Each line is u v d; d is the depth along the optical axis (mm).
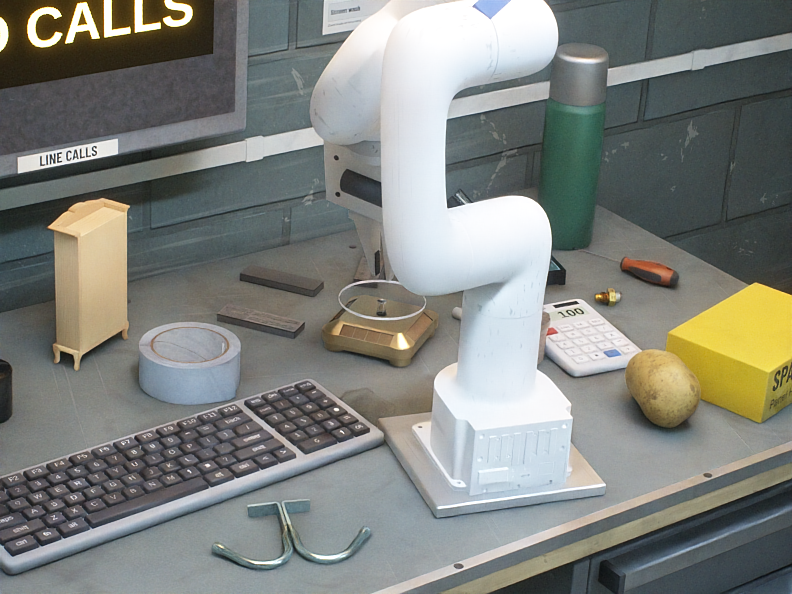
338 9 2360
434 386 1956
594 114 2411
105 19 2055
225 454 1945
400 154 1767
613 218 2593
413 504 1914
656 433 2070
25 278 2245
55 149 2083
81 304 2095
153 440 1954
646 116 2760
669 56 2740
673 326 2307
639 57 2705
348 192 2091
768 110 2914
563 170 2439
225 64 2169
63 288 2093
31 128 2054
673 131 2806
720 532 2058
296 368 2158
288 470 1938
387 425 2026
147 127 2141
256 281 2344
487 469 1903
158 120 2146
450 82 1743
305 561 1812
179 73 2138
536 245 1859
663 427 2083
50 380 2101
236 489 1902
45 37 2021
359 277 2358
